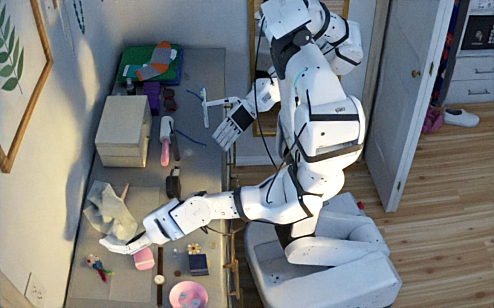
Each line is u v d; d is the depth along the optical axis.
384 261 1.865
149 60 2.014
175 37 2.185
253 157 2.710
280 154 1.613
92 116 1.671
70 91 1.451
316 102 1.082
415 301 2.067
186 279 1.276
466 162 2.811
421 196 2.603
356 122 1.075
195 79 2.009
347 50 1.520
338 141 1.080
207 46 2.234
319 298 1.719
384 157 2.489
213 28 2.179
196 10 2.114
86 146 1.575
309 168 1.096
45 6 1.215
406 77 2.103
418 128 2.119
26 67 1.089
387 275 1.809
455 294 2.089
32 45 1.131
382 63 2.389
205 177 1.598
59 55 1.362
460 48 2.917
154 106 1.803
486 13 2.779
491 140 2.963
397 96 2.232
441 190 2.637
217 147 1.713
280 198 1.247
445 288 2.120
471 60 2.959
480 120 3.113
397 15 2.148
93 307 1.154
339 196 2.141
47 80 1.258
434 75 1.939
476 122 3.050
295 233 1.658
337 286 1.766
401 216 2.491
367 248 1.856
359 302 1.796
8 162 0.928
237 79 2.368
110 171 1.579
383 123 2.450
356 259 1.877
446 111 3.100
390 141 2.366
